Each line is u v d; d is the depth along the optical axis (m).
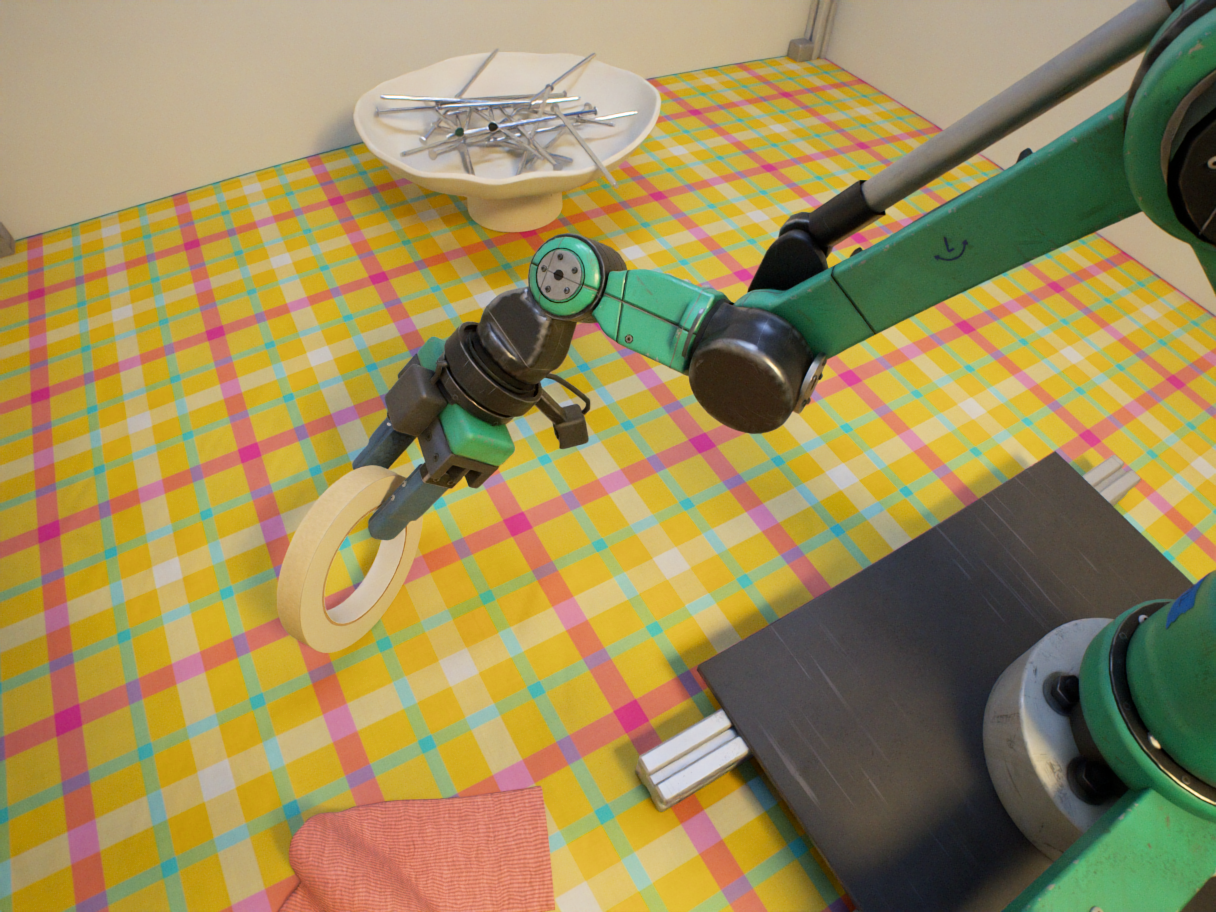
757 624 0.474
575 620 0.471
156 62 0.658
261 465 0.535
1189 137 0.146
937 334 0.664
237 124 0.743
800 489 0.544
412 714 0.427
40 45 0.601
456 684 0.440
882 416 0.594
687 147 0.855
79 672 0.426
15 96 0.617
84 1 0.595
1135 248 0.768
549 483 0.537
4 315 0.630
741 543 0.512
